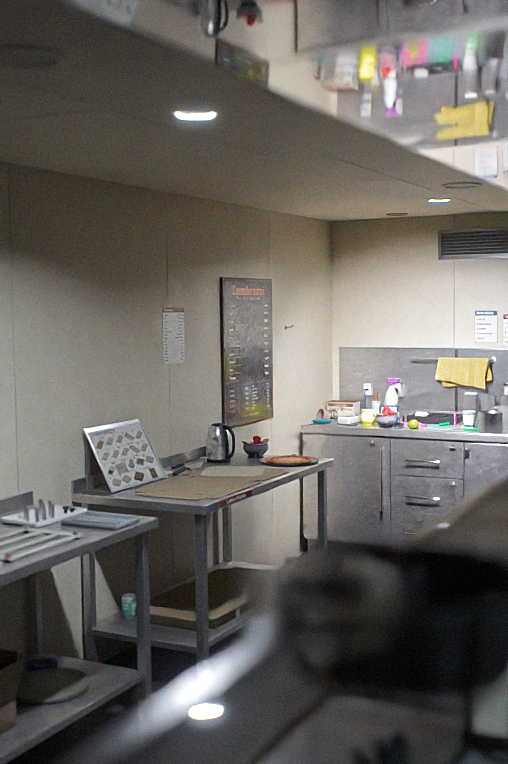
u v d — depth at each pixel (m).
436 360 6.704
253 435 6.062
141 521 3.861
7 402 4.090
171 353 5.203
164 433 5.164
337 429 6.440
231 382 5.764
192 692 0.900
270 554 6.307
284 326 6.419
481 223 6.571
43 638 4.327
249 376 5.964
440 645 0.821
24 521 3.790
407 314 6.853
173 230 5.200
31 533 3.622
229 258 5.746
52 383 4.345
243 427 5.944
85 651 4.540
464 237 6.602
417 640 0.820
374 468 6.356
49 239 4.306
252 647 1.018
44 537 3.555
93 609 4.522
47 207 4.290
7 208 4.065
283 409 6.431
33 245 4.214
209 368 5.566
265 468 5.074
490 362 6.607
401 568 0.957
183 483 4.671
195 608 4.644
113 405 4.755
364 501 6.404
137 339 4.924
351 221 6.998
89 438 4.504
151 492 4.453
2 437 4.068
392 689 0.841
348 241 7.019
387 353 6.940
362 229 6.963
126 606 4.620
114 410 4.763
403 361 6.890
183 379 5.321
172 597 4.826
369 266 6.958
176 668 4.631
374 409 6.674
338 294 7.083
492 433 6.014
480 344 6.631
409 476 6.250
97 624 4.578
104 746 0.792
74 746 3.818
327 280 7.028
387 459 6.310
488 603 1.003
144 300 4.972
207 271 5.524
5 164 4.049
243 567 5.548
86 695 3.736
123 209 4.794
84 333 4.541
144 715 0.851
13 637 4.153
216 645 4.940
